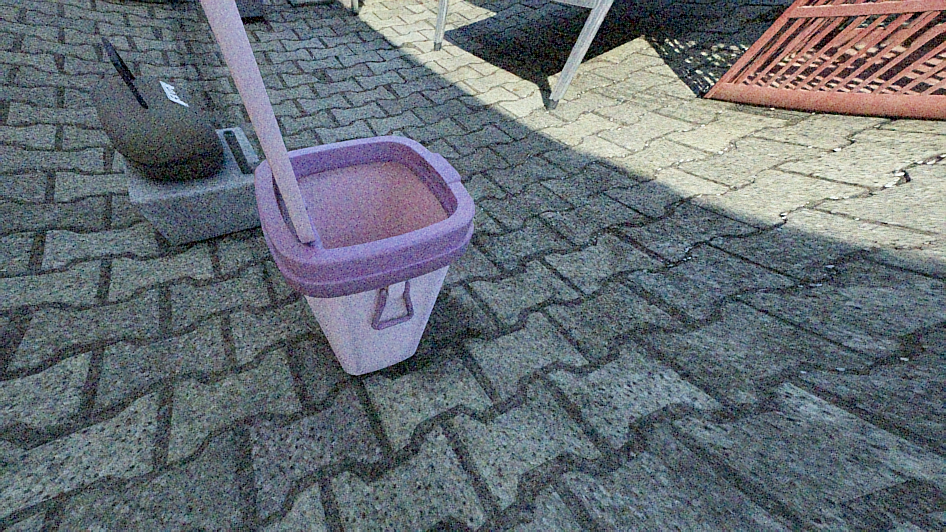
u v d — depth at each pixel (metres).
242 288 0.597
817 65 0.995
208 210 0.630
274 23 1.594
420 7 1.754
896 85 0.889
